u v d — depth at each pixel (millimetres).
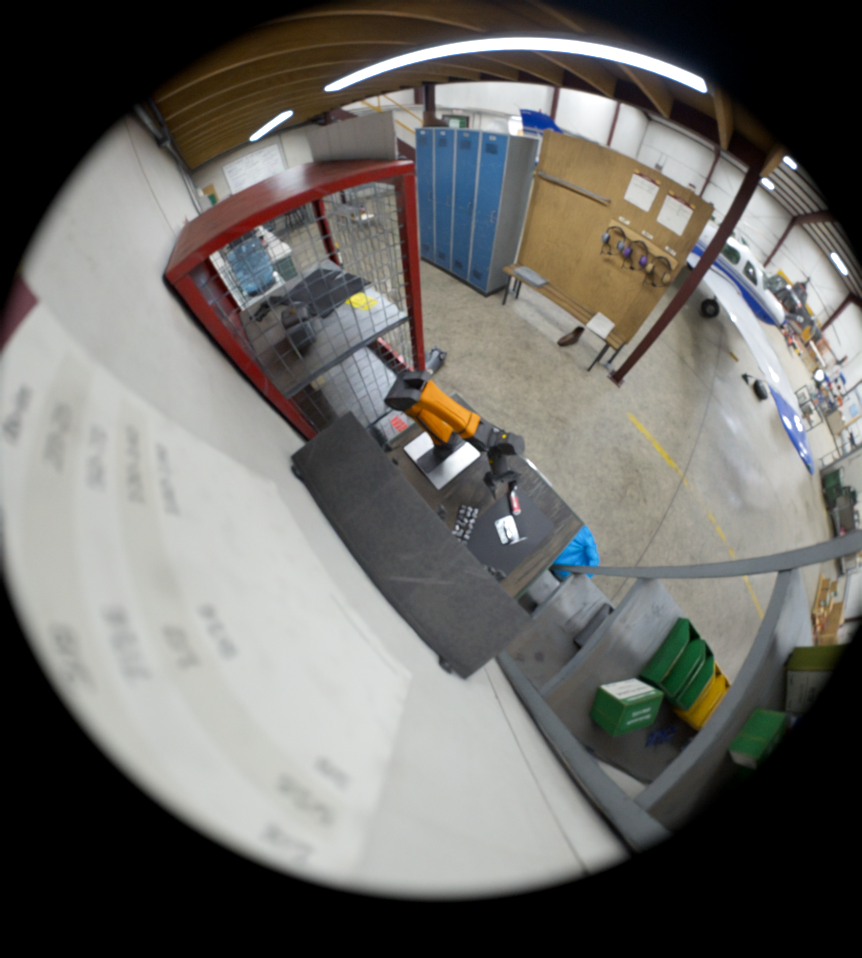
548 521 908
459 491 957
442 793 68
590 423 2128
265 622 114
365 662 169
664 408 2218
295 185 292
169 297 215
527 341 2482
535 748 207
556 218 1720
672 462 1980
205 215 343
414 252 508
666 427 2129
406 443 1029
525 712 359
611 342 1941
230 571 118
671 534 1716
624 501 1853
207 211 372
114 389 79
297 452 456
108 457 62
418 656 273
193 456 151
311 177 313
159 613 52
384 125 259
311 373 603
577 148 1024
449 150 1478
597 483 1918
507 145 1153
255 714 54
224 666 63
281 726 58
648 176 830
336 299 738
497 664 633
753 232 4520
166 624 52
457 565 385
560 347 2468
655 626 426
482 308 2668
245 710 52
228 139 1096
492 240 2065
